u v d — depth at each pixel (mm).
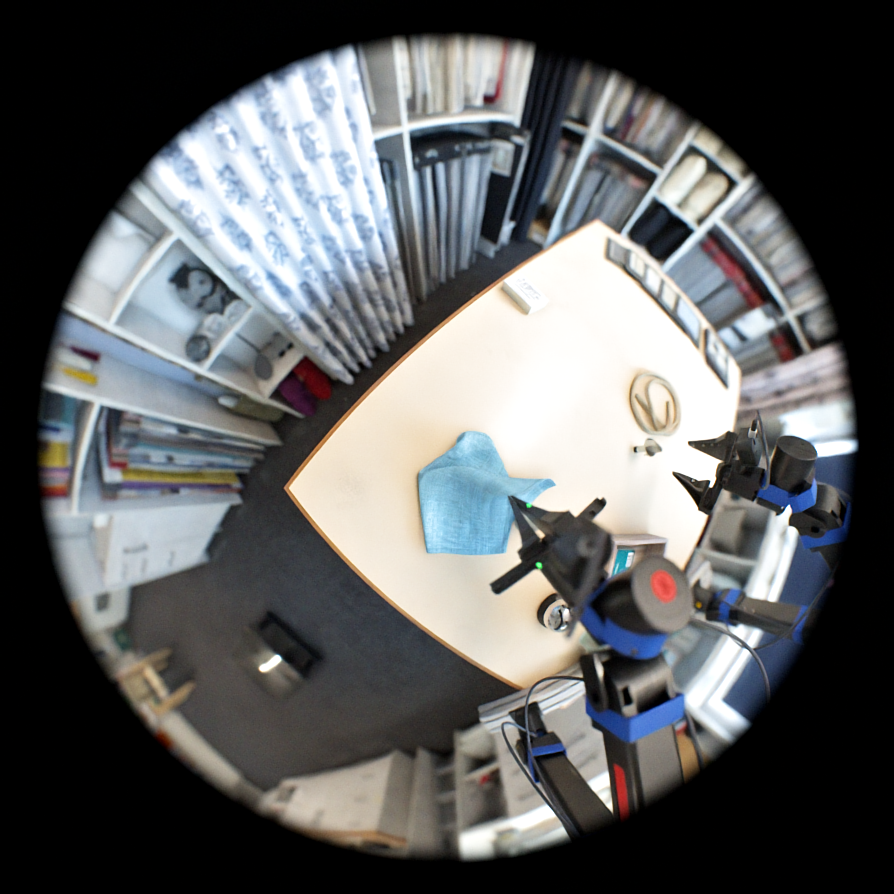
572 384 411
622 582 120
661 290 448
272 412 1322
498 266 1500
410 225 833
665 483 383
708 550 792
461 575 363
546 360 417
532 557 217
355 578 1192
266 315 647
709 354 421
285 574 1182
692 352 435
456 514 373
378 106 259
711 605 230
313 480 385
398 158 479
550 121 481
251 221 325
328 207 466
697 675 346
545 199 1148
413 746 952
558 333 427
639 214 772
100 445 320
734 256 499
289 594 1162
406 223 833
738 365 850
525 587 359
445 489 365
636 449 383
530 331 426
